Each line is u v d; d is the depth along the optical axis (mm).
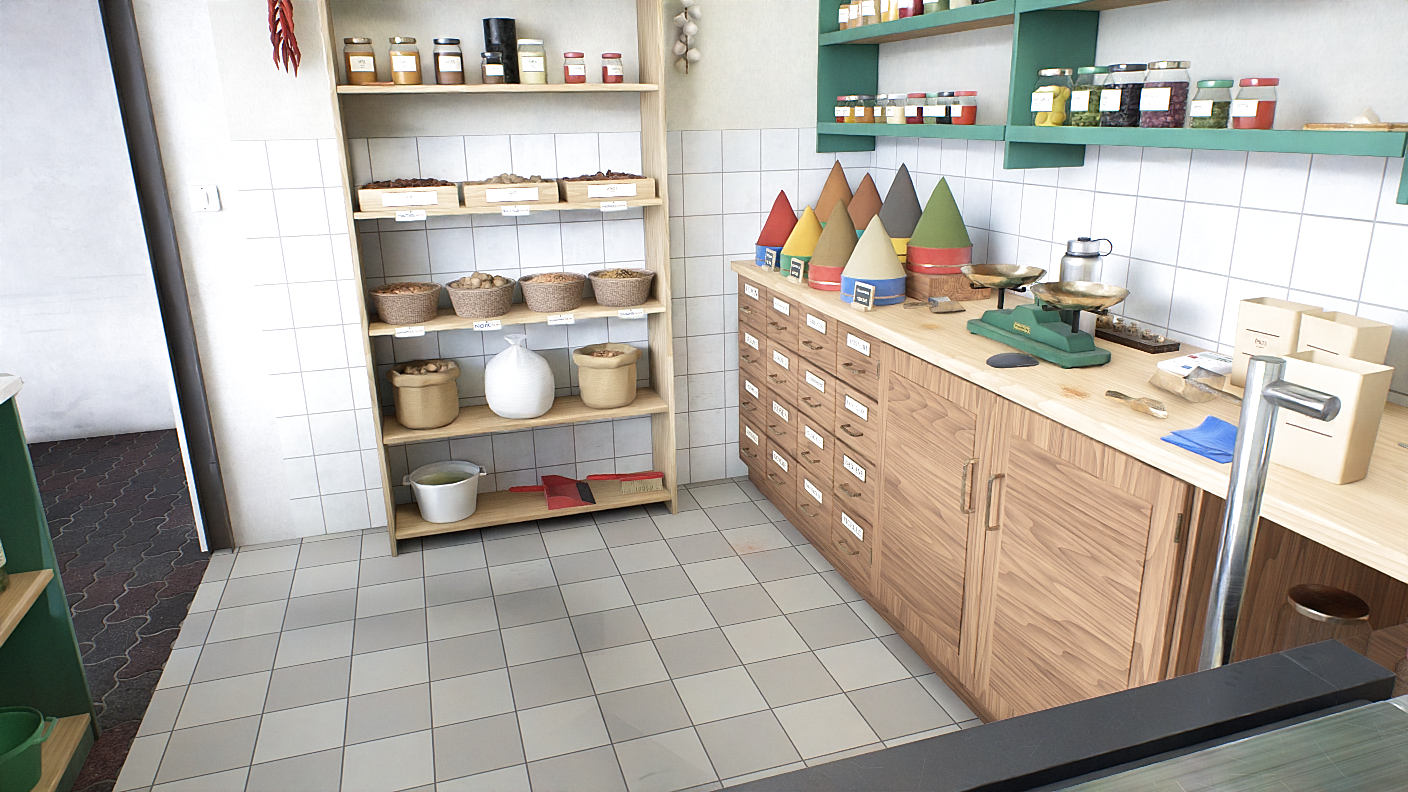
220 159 2832
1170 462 1472
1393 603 1678
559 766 2082
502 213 2881
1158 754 548
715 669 2434
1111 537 1619
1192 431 1542
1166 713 566
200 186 2827
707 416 3592
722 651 2514
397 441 2980
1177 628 1526
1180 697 581
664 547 3119
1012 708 1976
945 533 2155
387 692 2359
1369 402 1304
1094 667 1700
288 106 2849
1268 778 505
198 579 2955
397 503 3305
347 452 3199
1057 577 1775
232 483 3111
